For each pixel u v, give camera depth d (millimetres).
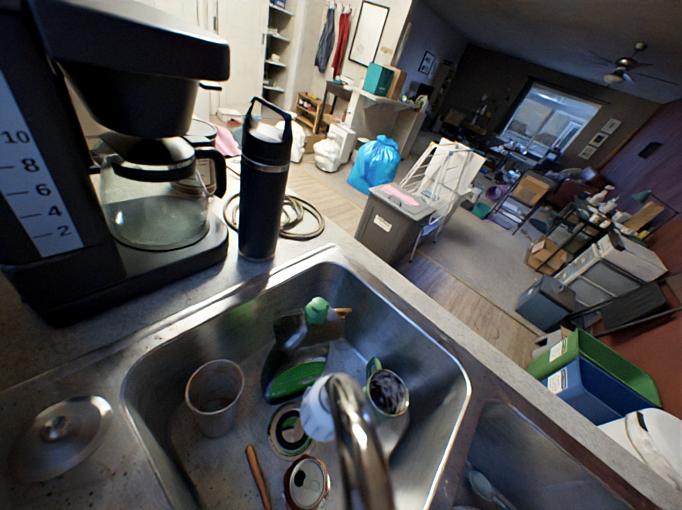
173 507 227
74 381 269
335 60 3831
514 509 457
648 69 4028
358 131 3671
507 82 7278
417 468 357
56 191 223
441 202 2516
